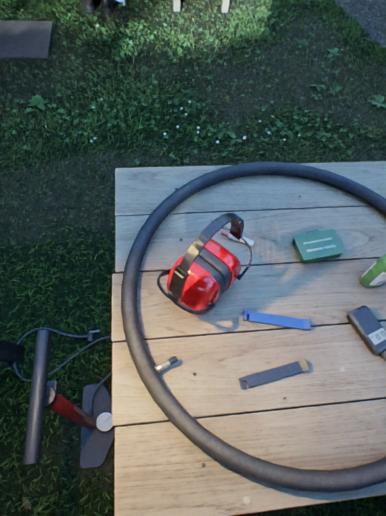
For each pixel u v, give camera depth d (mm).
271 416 557
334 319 644
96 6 2512
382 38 2571
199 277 549
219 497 500
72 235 1591
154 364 582
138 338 576
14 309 1407
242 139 1965
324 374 594
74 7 2486
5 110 1945
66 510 1101
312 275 685
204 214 738
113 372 572
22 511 1097
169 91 2108
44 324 1387
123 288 619
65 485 1137
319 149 1957
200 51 2338
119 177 770
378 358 613
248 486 509
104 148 1860
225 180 787
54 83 2072
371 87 2278
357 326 623
